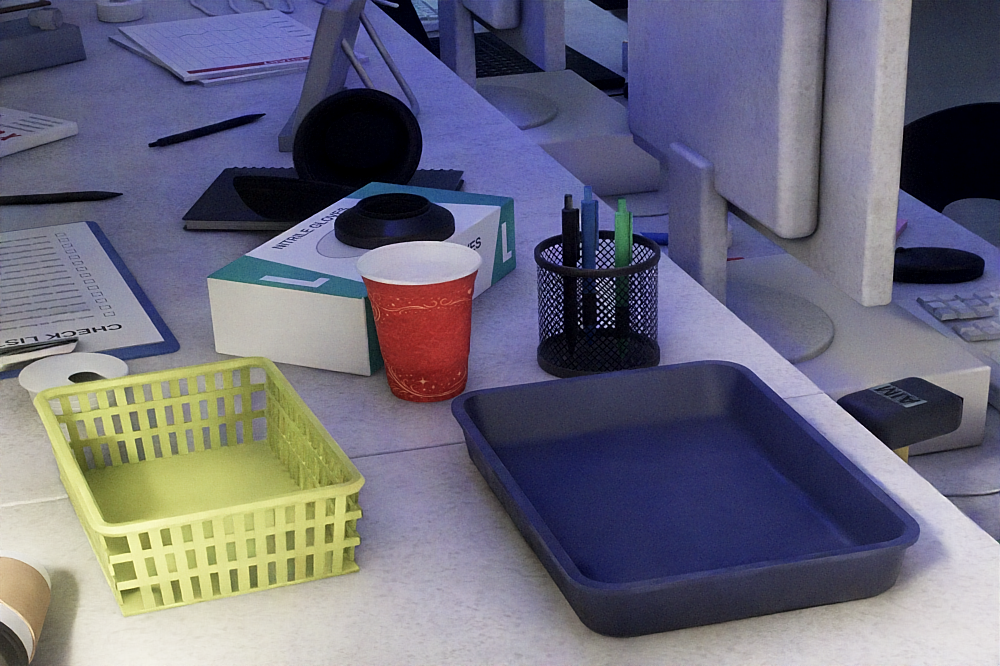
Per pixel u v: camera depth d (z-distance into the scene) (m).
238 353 1.364
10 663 0.930
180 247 1.583
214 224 1.616
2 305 1.459
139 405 1.192
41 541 1.117
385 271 1.290
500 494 1.129
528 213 1.643
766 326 1.725
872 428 1.453
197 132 1.873
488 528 1.120
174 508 1.146
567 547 1.091
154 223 1.642
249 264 1.363
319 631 1.017
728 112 1.588
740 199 1.597
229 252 1.569
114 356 1.365
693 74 1.644
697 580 0.982
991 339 1.879
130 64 2.155
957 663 0.974
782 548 1.084
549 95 2.513
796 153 1.505
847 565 1.011
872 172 1.446
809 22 1.454
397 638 1.009
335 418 1.266
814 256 1.567
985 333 1.886
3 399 1.306
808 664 0.977
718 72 1.592
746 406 1.217
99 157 1.825
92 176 1.770
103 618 1.034
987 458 1.682
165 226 1.634
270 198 1.528
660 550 1.085
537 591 1.051
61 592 1.061
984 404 1.683
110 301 1.462
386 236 1.379
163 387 1.319
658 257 1.292
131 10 2.347
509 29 2.291
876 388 1.493
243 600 1.049
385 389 1.307
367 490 1.168
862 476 1.083
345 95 1.635
